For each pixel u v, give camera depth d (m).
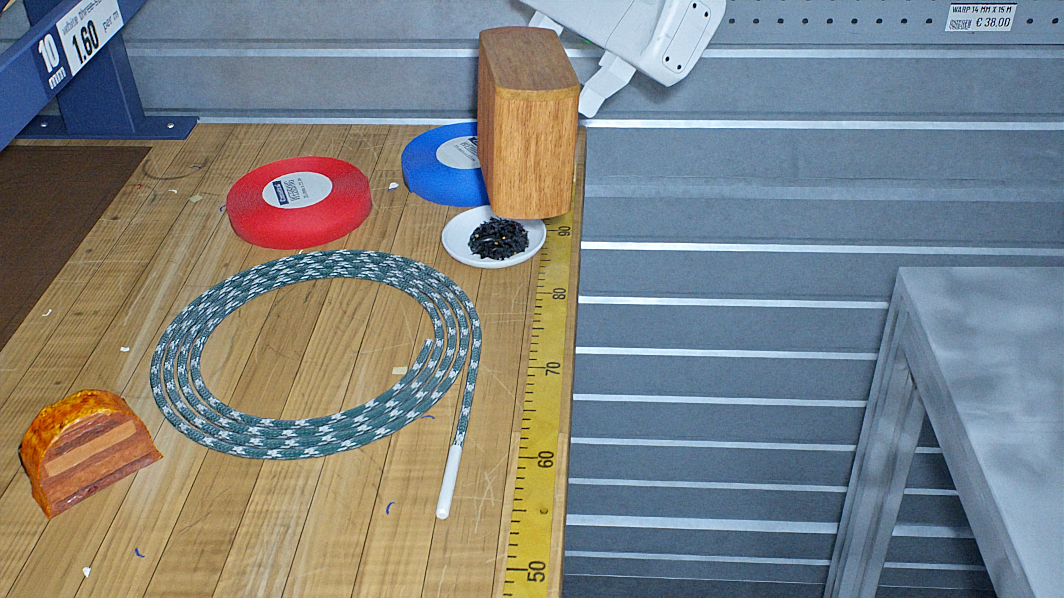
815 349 1.367
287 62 1.160
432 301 0.901
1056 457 0.698
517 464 0.745
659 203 1.240
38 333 0.884
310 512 0.716
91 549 0.695
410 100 1.179
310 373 0.833
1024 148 1.164
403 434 0.774
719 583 1.669
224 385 0.824
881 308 1.313
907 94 1.134
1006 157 1.172
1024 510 0.662
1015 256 1.252
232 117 1.213
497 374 0.825
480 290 0.916
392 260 0.948
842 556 1.068
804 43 1.075
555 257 0.951
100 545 0.697
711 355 1.380
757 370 1.390
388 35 1.132
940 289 0.850
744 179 1.228
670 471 1.520
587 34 0.732
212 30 1.143
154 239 0.996
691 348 1.380
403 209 1.027
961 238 1.242
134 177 1.093
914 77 1.121
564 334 0.861
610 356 1.392
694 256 1.284
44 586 0.672
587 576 1.680
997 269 0.870
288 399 0.809
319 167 1.050
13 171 1.107
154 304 0.913
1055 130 1.148
